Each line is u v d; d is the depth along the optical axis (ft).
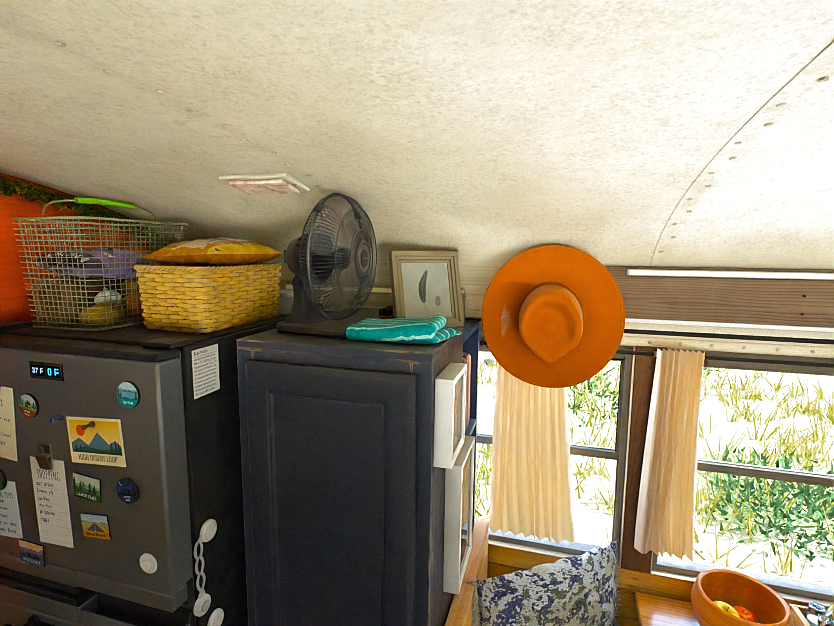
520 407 4.380
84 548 3.119
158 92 1.974
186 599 3.071
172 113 2.248
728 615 3.623
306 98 2.014
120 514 2.987
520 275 4.070
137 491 2.904
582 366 4.095
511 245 4.139
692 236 3.621
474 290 4.553
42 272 3.657
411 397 2.794
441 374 2.957
